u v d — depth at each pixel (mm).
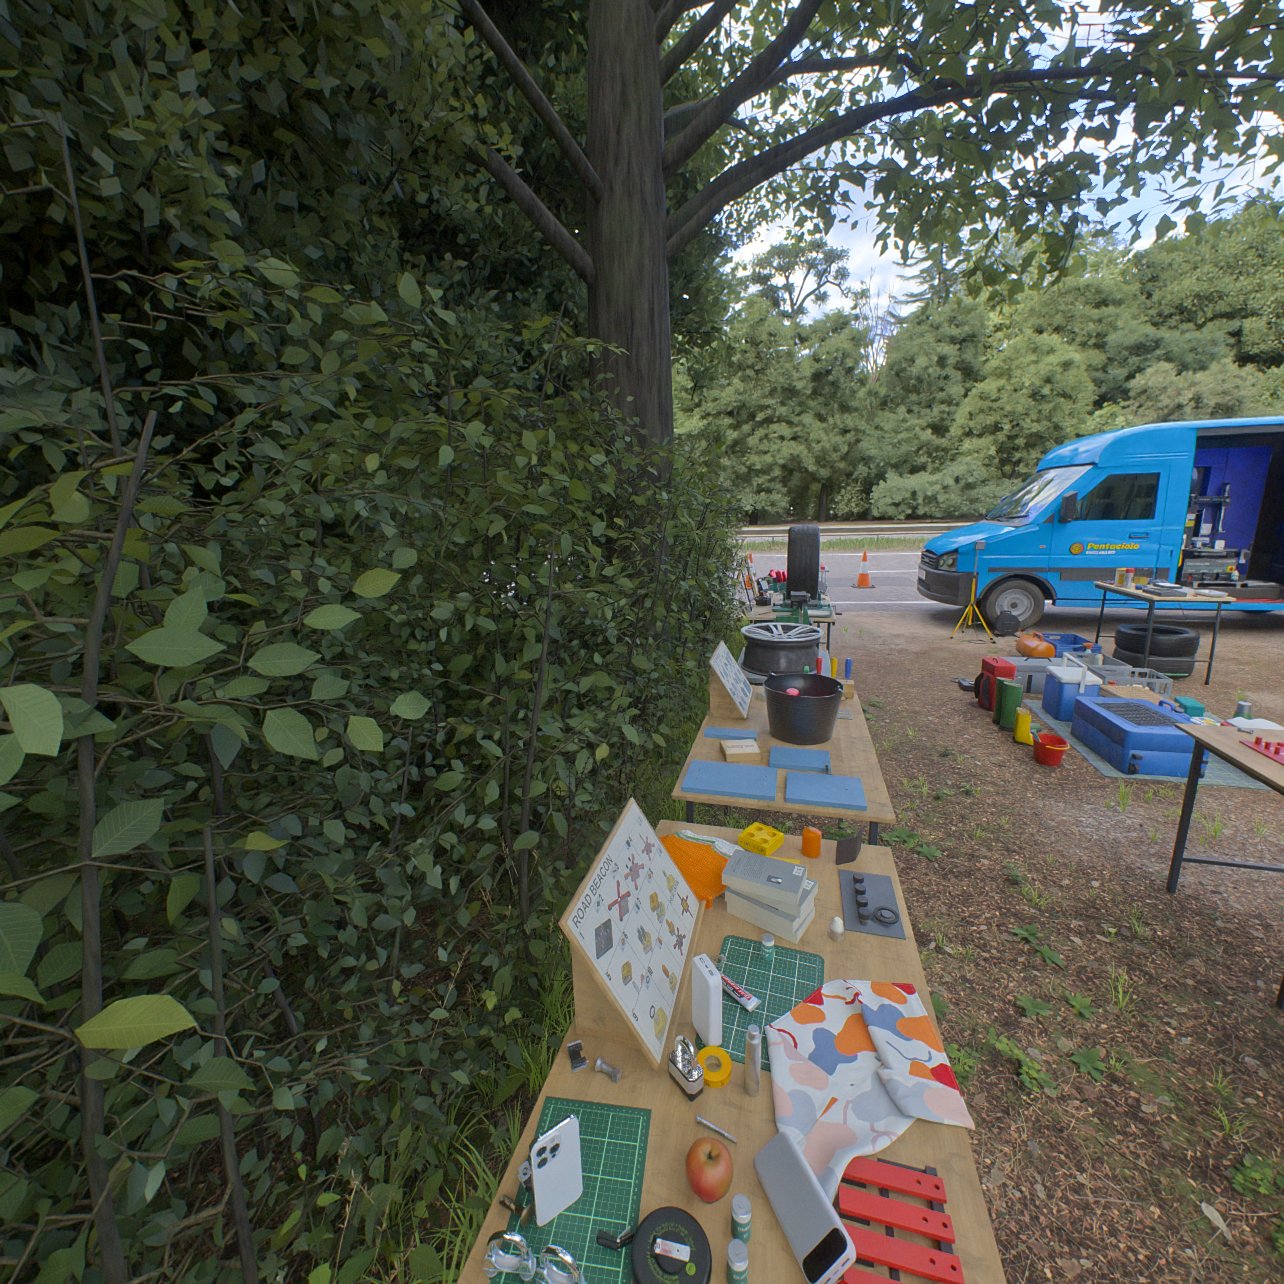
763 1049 1026
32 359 3249
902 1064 972
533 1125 912
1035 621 7410
